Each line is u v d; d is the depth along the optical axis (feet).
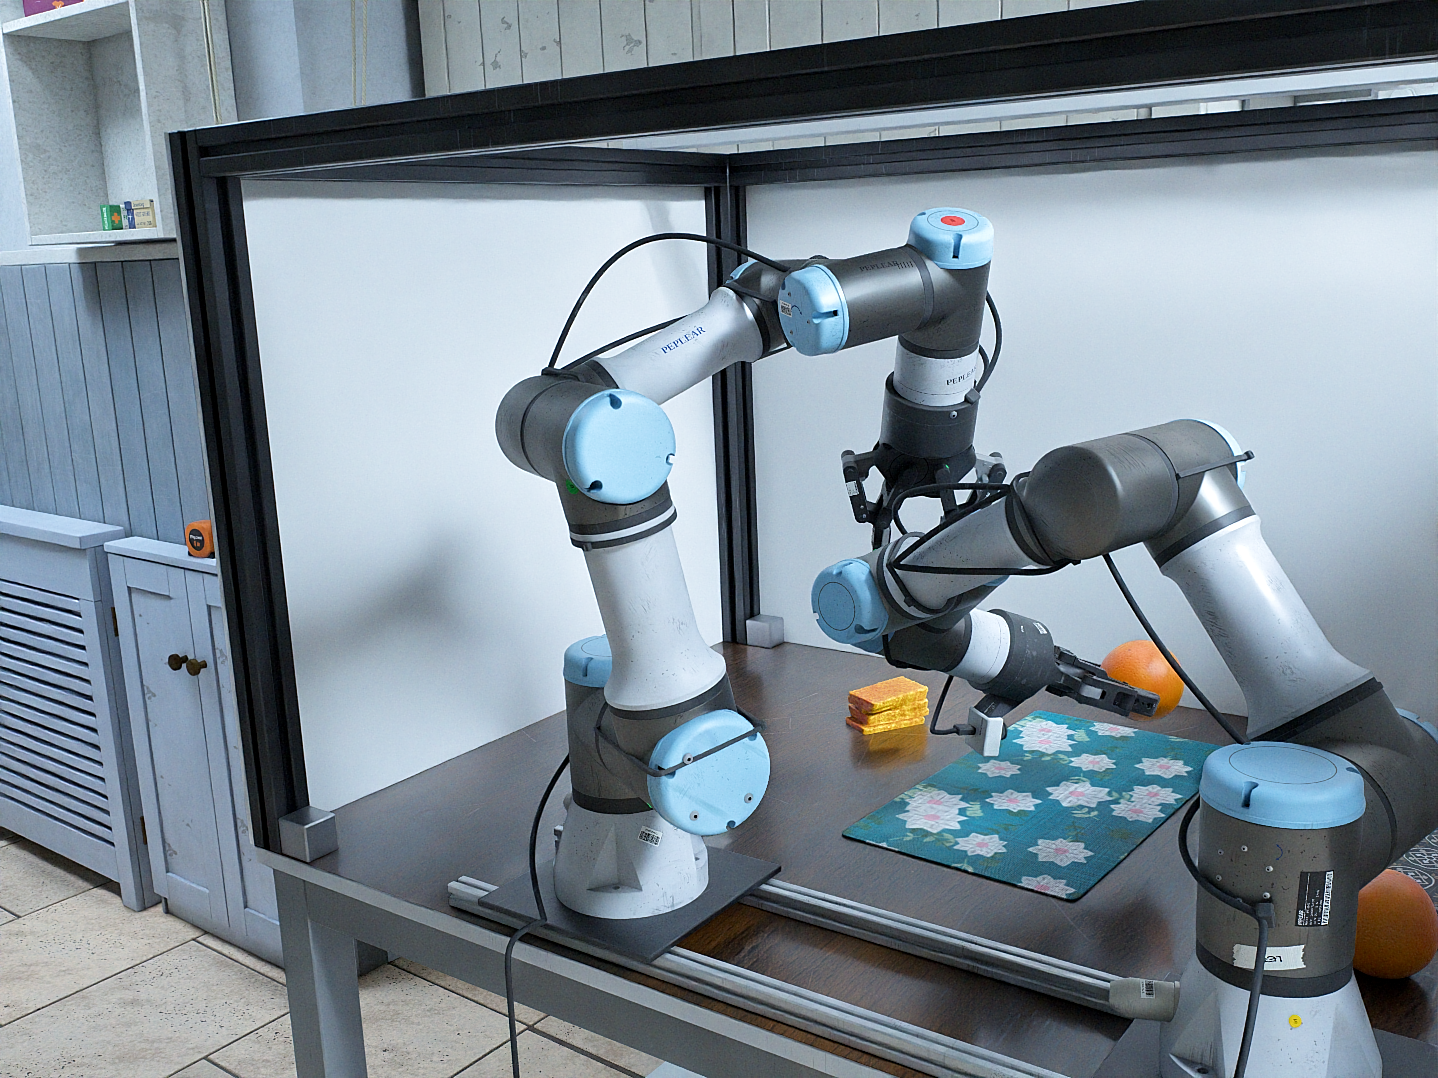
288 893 4.288
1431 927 3.205
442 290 4.713
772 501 6.127
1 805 10.505
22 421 9.712
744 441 6.090
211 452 4.010
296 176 4.039
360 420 4.478
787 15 6.402
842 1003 3.153
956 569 3.122
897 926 3.495
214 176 3.799
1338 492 4.729
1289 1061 2.586
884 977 3.383
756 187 5.854
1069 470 2.862
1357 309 4.581
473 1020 7.960
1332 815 2.522
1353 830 2.556
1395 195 4.449
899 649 3.805
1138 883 3.816
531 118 3.092
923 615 3.325
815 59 2.615
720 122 2.767
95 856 9.678
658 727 3.123
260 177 3.945
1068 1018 3.177
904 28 6.050
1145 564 5.180
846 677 5.699
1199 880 2.669
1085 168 5.019
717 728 3.128
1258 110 4.517
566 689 3.579
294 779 4.238
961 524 3.174
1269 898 2.567
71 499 9.492
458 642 4.929
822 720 5.202
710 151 6.805
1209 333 4.876
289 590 4.312
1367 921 3.216
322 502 4.385
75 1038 7.936
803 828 4.256
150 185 8.584
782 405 5.995
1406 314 4.498
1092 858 3.964
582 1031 7.807
